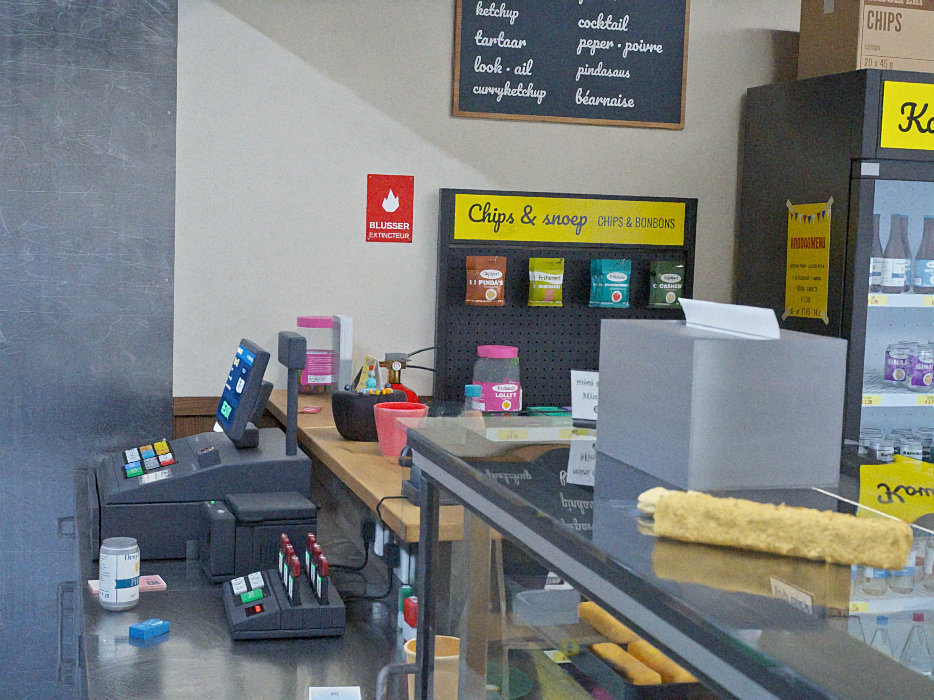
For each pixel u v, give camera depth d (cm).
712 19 394.7
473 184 379.3
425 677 128.0
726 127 399.3
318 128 365.6
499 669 206.6
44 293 349.9
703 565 77.5
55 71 345.3
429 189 375.9
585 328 388.8
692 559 78.8
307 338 370.4
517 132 381.4
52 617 358.5
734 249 404.0
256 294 365.3
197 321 361.6
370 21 366.7
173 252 358.0
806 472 101.7
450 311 377.0
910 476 108.1
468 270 373.0
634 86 388.4
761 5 398.6
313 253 368.5
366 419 284.2
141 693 193.8
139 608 234.8
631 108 388.8
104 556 231.4
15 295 347.9
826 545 78.9
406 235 375.1
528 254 381.8
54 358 352.2
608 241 386.9
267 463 271.5
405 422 127.5
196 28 354.1
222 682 199.4
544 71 380.4
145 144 353.3
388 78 369.6
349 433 286.3
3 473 351.4
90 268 352.5
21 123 344.3
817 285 357.8
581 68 383.4
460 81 373.9
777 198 378.2
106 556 231.2
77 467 356.5
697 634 70.9
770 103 382.2
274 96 361.4
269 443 290.8
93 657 208.5
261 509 252.5
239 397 277.5
